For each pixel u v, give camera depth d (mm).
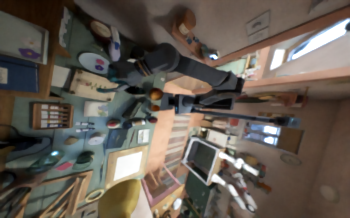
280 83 1038
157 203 1072
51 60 290
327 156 1273
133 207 278
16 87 254
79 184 467
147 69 230
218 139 2257
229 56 687
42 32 269
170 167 2223
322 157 1365
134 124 615
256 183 1776
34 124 364
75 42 406
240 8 385
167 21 485
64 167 454
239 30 483
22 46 253
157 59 216
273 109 1868
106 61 481
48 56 285
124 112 600
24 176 351
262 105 2015
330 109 1381
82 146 492
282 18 402
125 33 607
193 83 2188
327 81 877
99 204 274
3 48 237
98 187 585
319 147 1403
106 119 541
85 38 424
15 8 238
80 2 447
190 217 2727
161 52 211
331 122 1359
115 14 484
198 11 418
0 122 307
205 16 435
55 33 286
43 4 263
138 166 743
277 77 1058
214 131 2378
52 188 447
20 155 369
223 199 2326
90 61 446
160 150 1890
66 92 417
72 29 394
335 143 1202
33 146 386
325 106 1417
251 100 1964
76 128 463
